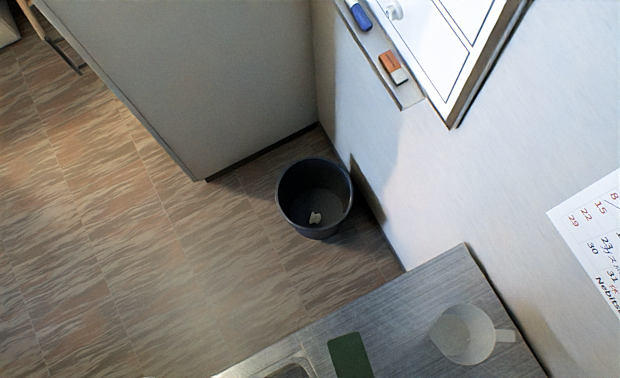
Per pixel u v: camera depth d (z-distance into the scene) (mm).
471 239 985
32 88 2079
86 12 934
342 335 972
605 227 563
